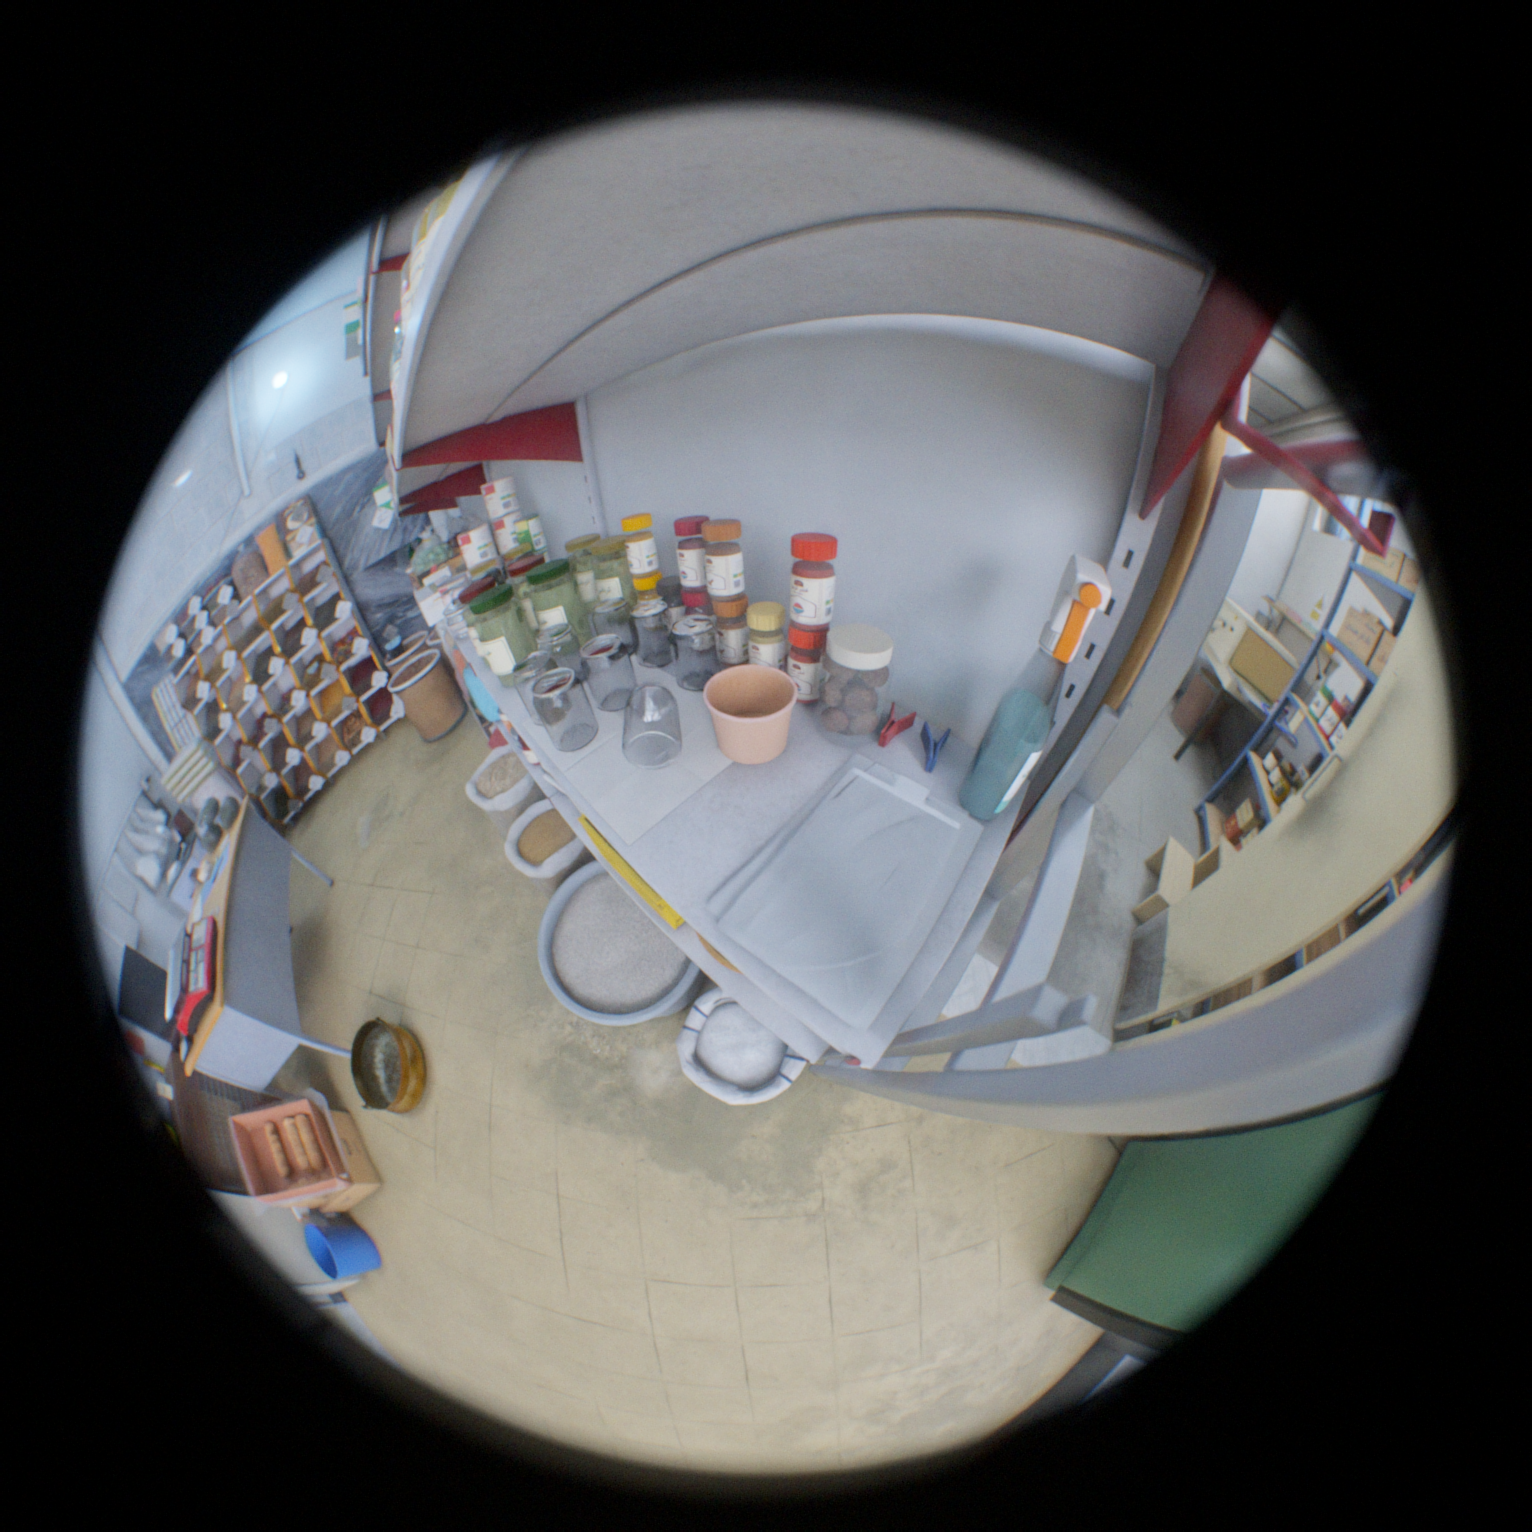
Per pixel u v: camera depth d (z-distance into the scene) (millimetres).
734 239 61
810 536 341
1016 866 432
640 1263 492
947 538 322
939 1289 383
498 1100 792
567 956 841
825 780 407
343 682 1504
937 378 203
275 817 1261
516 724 487
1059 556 253
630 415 439
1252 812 965
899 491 319
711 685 405
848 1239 567
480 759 1791
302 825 1467
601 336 175
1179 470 77
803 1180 712
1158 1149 398
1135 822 1430
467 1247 363
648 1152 758
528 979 1086
